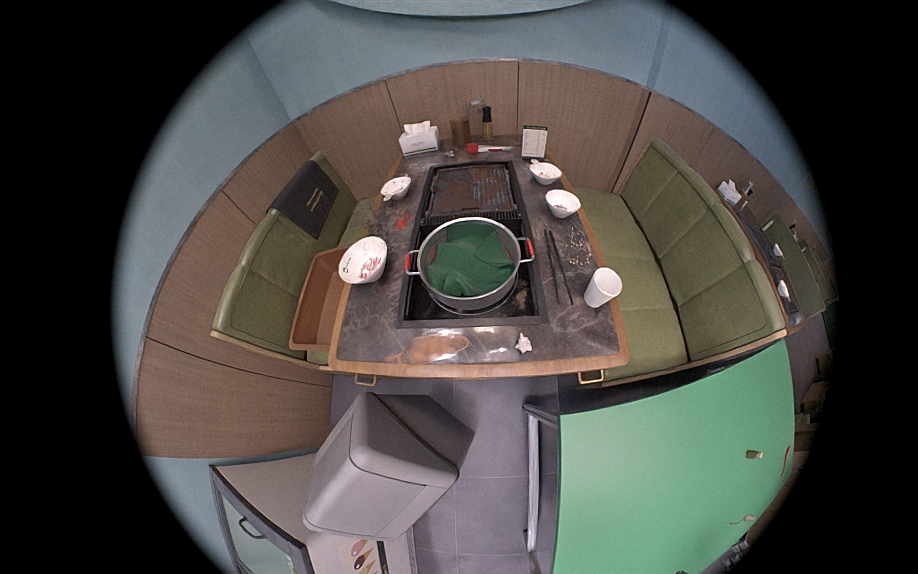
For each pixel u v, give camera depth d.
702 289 0.570
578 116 0.741
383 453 0.324
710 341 0.515
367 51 0.392
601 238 0.931
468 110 0.779
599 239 0.930
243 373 0.531
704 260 0.541
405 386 1.149
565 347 0.434
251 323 0.533
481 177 0.731
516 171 0.713
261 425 0.558
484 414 1.054
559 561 0.243
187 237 0.246
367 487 0.287
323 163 0.866
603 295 0.391
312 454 0.798
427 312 0.552
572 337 0.441
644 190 0.843
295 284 0.779
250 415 0.514
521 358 0.435
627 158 0.854
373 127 0.805
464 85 0.642
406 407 0.674
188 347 0.273
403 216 0.652
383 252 0.541
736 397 0.310
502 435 0.998
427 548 0.706
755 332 0.294
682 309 0.703
